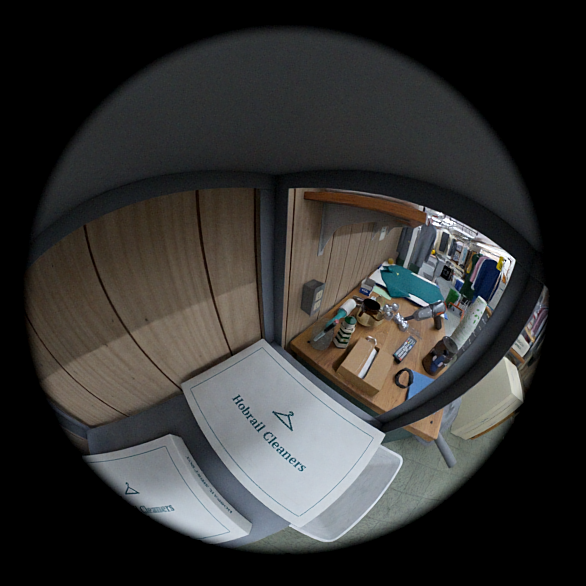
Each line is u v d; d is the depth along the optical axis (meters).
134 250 0.128
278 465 0.128
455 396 0.069
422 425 0.191
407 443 0.494
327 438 0.171
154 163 0.065
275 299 0.353
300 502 0.060
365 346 0.447
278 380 0.280
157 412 0.186
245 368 0.298
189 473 0.077
